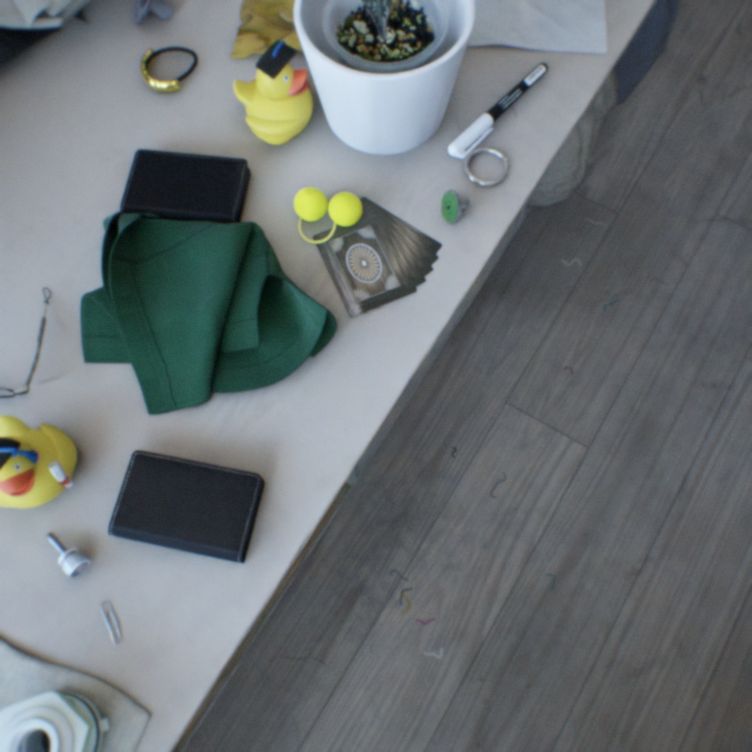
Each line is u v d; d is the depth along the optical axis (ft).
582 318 5.001
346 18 2.042
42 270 2.116
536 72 2.279
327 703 4.197
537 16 2.399
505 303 5.052
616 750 4.083
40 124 2.297
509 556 4.462
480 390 4.836
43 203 2.195
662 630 4.296
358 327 2.033
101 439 1.936
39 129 2.291
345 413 1.947
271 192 2.192
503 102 2.240
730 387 4.807
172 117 2.296
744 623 4.300
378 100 1.948
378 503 4.591
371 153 2.233
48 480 1.786
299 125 2.177
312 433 1.930
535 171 2.199
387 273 2.083
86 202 2.194
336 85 1.946
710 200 5.303
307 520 1.851
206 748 4.130
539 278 5.114
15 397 1.982
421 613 4.357
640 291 5.063
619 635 4.291
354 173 2.210
